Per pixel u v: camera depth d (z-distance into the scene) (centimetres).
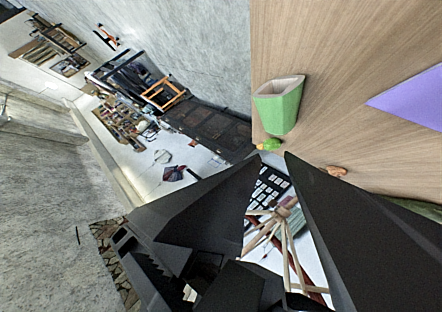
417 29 7.5
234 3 64.2
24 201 142.7
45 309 90.8
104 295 112.7
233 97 152.9
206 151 238.1
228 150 149.5
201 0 72.0
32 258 108.6
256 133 40.3
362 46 9.4
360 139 17.8
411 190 21.8
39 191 161.5
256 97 15.4
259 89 16.3
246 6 62.5
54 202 159.7
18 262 102.6
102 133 371.6
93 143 310.4
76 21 225.0
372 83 11.2
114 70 168.3
